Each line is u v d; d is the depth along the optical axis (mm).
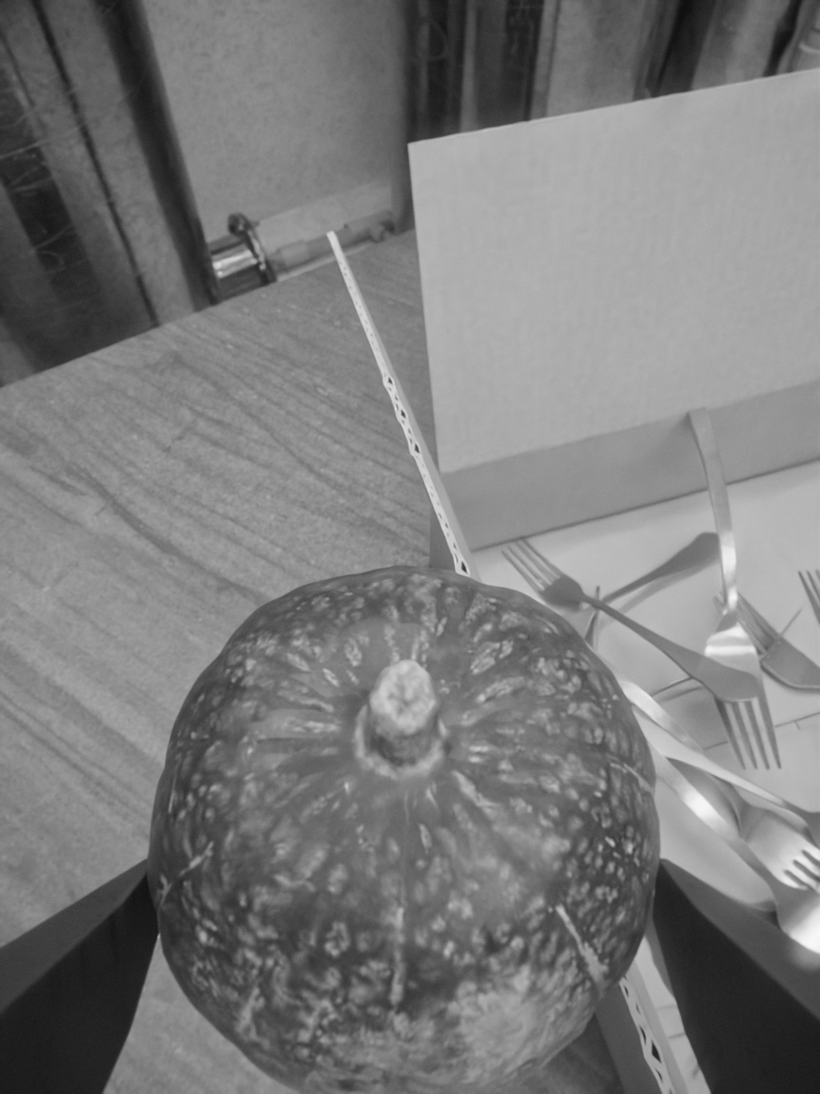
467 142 301
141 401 540
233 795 93
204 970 92
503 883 87
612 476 444
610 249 344
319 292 598
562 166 317
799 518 475
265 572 466
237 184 1669
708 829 379
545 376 375
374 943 84
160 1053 338
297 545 476
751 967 88
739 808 373
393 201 1340
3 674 433
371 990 84
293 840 89
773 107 326
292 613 109
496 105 1055
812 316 397
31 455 516
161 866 97
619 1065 323
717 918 97
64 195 802
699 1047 100
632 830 97
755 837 373
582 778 95
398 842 89
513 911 86
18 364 947
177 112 1498
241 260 1161
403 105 1149
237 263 1159
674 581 453
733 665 377
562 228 333
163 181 900
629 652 429
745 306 382
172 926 95
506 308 348
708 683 360
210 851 91
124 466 510
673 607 444
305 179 1740
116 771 404
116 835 387
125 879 108
